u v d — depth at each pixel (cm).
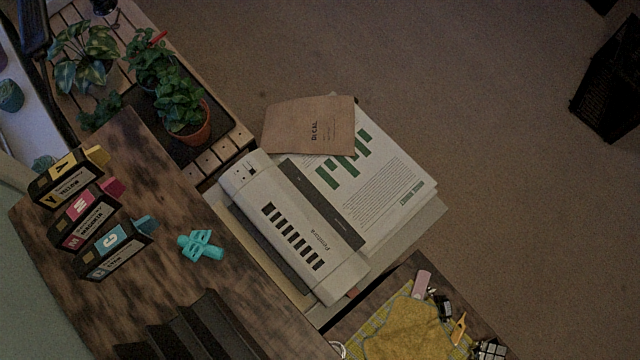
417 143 182.0
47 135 92.6
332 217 95.7
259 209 91.8
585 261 169.0
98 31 101.3
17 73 97.3
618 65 148.9
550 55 197.0
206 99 117.3
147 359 41.2
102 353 45.1
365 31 196.8
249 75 189.2
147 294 47.3
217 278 48.0
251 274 48.2
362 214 98.8
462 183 177.6
